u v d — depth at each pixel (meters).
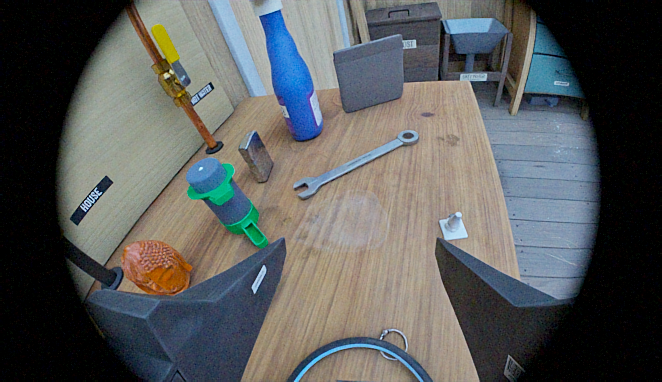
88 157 0.237
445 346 0.144
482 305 0.076
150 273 0.172
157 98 0.317
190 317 0.062
